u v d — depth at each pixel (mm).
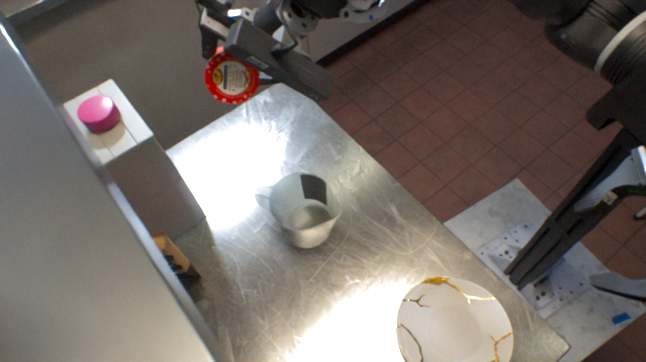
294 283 732
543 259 978
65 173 231
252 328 700
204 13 506
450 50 2216
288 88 946
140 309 194
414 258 744
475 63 2165
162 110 1657
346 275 735
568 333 1079
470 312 679
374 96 2093
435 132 1973
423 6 2387
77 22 1258
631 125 580
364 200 803
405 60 2198
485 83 2099
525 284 1080
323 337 688
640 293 388
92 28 1295
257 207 807
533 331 677
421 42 2254
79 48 1309
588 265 1160
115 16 1313
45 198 224
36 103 257
